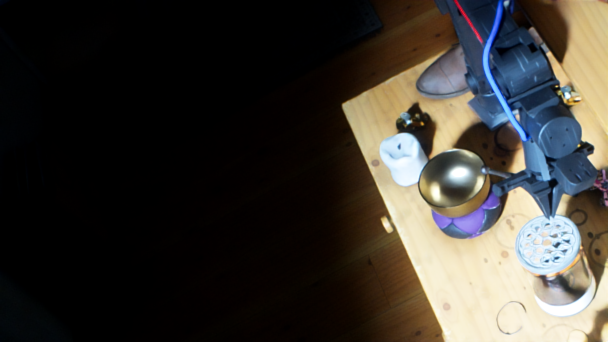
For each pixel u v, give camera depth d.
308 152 2.858
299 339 2.560
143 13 3.427
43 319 2.560
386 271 2.586
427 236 1.687
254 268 2.710
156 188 2.969
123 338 2.727
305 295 2.620
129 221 2.936
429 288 1.638
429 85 1.807
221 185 2.894
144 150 3.068
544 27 1.317
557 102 1.251
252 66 3.102
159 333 2.698
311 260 2.669
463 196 1.647
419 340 2.463
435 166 1.632
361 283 2.589
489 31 1.268
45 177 2.657
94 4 3.569
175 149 3.027
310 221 2.733
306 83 2.999
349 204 2.724
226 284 2.712
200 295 2.719
